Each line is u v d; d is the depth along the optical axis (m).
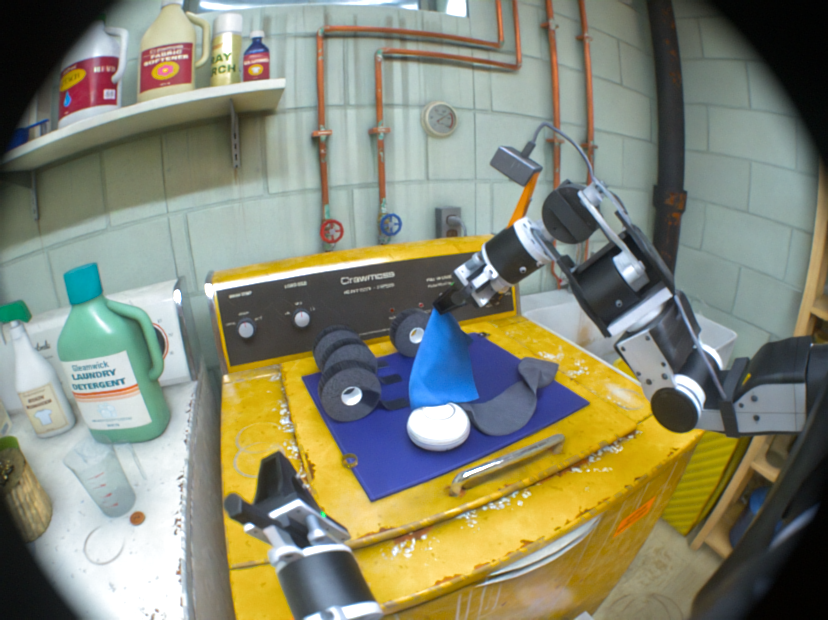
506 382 0.622
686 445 0.461
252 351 0.718
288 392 0.619
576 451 0.465
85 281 0.406
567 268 0.361
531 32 0.903
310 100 0.787
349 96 0.817
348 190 0.914
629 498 0.434
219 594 0.380
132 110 0.465
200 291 0.855
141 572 0.289
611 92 1.088
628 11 0.978
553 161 1.102
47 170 0.561
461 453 0.474
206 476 0.552
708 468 1.045
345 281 0.770
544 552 0.365
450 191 1.014
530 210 1.135
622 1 0.951
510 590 0.398
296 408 0.577
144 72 0.490
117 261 0.733
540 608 0.495
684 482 1.151
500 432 0.503
